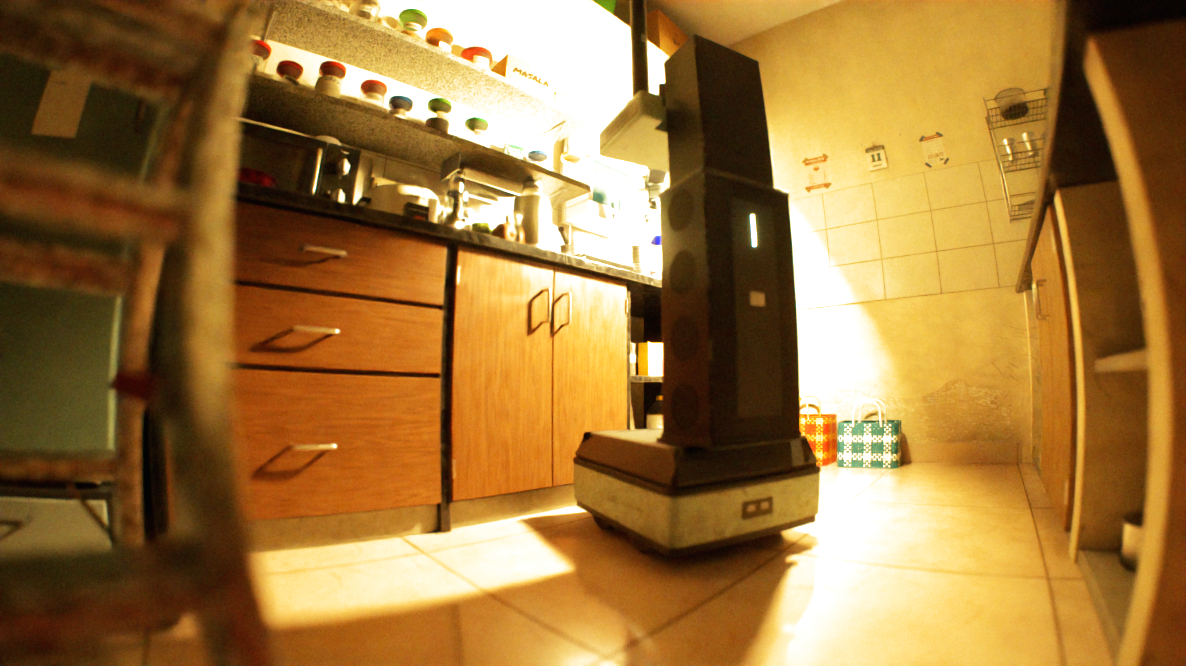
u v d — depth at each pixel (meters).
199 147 0.269
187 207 0.251
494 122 2.092
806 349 2.578
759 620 0.711
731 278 1.085
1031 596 0.591
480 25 1.996
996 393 1.849
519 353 1.428
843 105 2.466
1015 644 0.471
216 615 0.185
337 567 0.870
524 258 1.481
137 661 0.369
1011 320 1.820
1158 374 0.319
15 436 0.457
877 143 2.326
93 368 0.594
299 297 0.973
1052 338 0.982
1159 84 0.280
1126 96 0.313
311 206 0.976
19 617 0.091
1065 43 0.366
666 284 1.209
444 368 1.253
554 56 2.279
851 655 0.558
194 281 0.239
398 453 1.125
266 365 0.956
